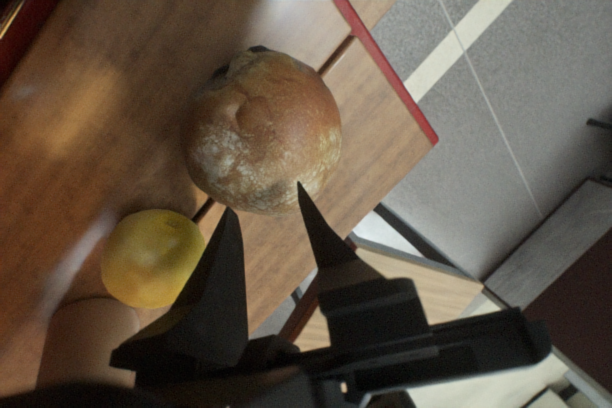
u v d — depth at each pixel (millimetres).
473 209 1664
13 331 230
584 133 1668
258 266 279
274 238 270
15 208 191
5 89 163
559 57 1353
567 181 1833
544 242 1871
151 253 175
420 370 103
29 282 216
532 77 1357
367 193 280
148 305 192
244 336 159
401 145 267
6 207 189
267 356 106
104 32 165
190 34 178
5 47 166
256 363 102
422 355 95
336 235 128
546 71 1367
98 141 189
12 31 164
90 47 166
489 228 1798
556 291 1737
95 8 159
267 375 59
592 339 1559
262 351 108
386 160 270
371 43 230
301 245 284
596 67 1458
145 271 175
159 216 188
